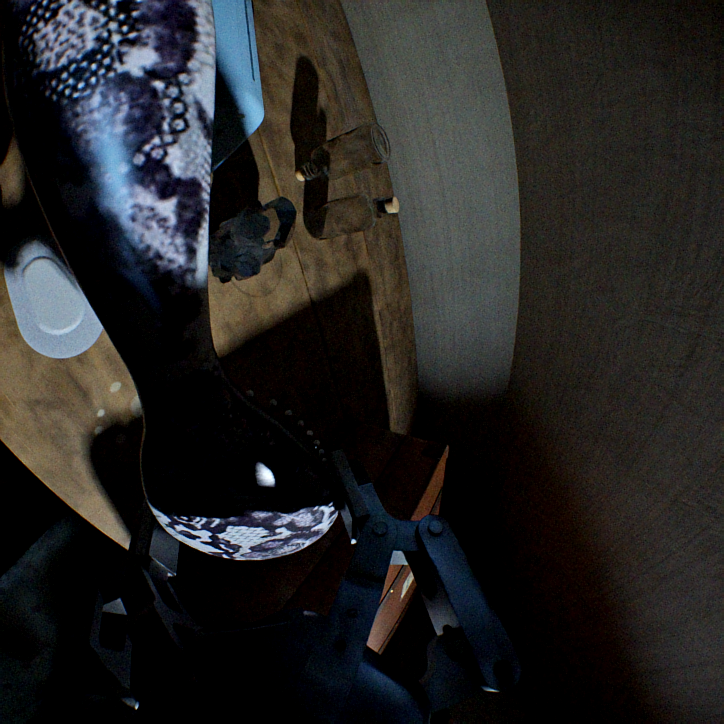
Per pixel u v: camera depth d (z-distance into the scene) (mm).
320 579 214
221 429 56
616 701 183
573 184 181
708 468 118
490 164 261
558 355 324
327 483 89
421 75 212
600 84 81
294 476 75
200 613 203
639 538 211
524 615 538
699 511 127
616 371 228
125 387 158
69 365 126
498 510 631
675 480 160
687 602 121
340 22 172
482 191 296
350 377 377
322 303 299
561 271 263
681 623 121
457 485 763
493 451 599
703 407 121
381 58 215
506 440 533
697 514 129
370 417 452
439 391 603
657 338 161
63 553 659
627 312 189
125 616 71
